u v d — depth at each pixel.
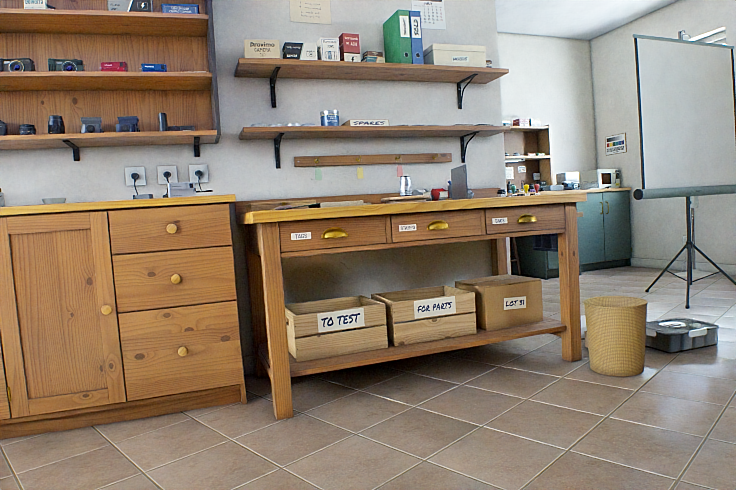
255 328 2.410
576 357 2.345
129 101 2.264
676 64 3.368
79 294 1.847
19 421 1.800
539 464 1.428
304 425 1.826
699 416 1.641
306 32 2.536
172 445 1.713
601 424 1.653
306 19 2.532
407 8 2.714
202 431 1.821
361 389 2.173
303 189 2.560
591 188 5.289
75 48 2.180
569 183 5.054
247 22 2.437
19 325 1.782
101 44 2.215
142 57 2.275
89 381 1.867
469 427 1.715
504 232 2.193
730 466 1.314
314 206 2.032
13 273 1.770
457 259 2.867
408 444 1.620
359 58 2.475
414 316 2.221
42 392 1.813
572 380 2.092
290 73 2.431
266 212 1.810
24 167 2.142
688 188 3.407
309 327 2.060
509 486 1.326
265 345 2.359
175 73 2.115
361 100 2.646
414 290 2.531
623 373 2.082
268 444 1.684
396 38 2.506
